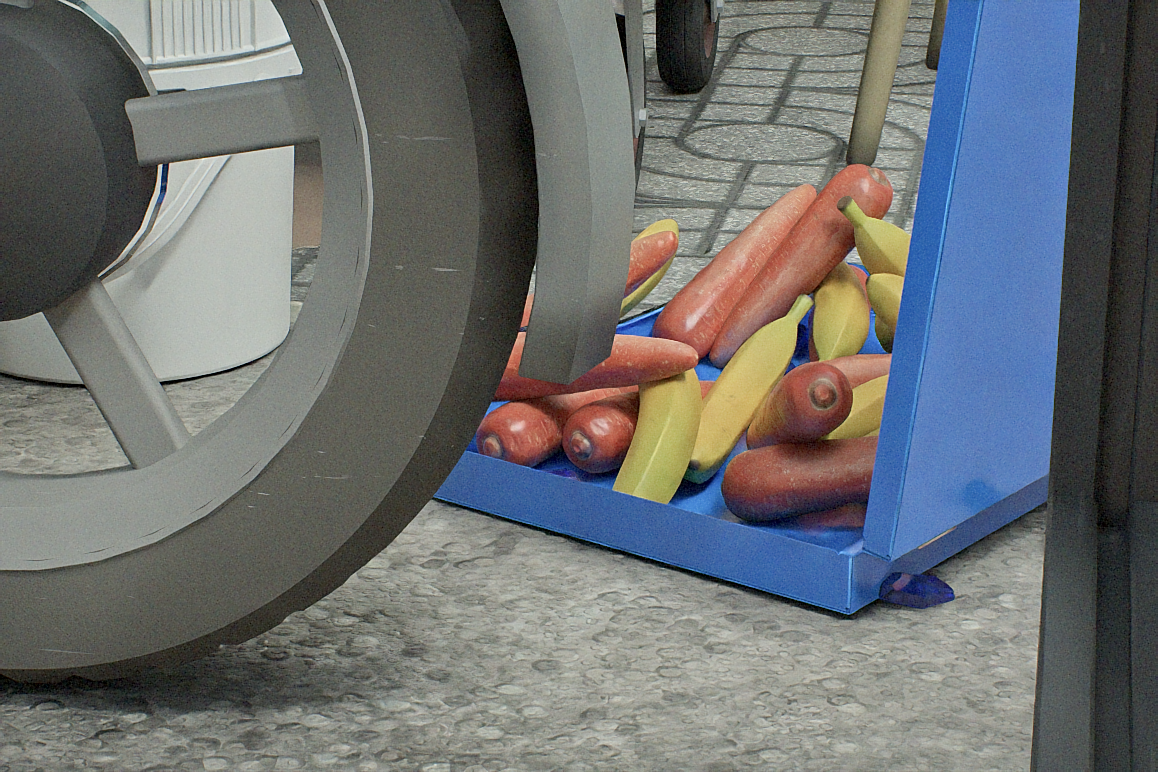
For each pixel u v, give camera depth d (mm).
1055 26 1375
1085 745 803
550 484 1543
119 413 1320
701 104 2494
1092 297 964
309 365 1270
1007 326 1439
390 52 1208
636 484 1537
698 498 1595
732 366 1673
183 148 1275
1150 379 969
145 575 1307
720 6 2517
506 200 1232
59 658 1328
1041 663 856
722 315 1809
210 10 1702
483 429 1619
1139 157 956
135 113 1274
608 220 1226
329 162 1245
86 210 1258
